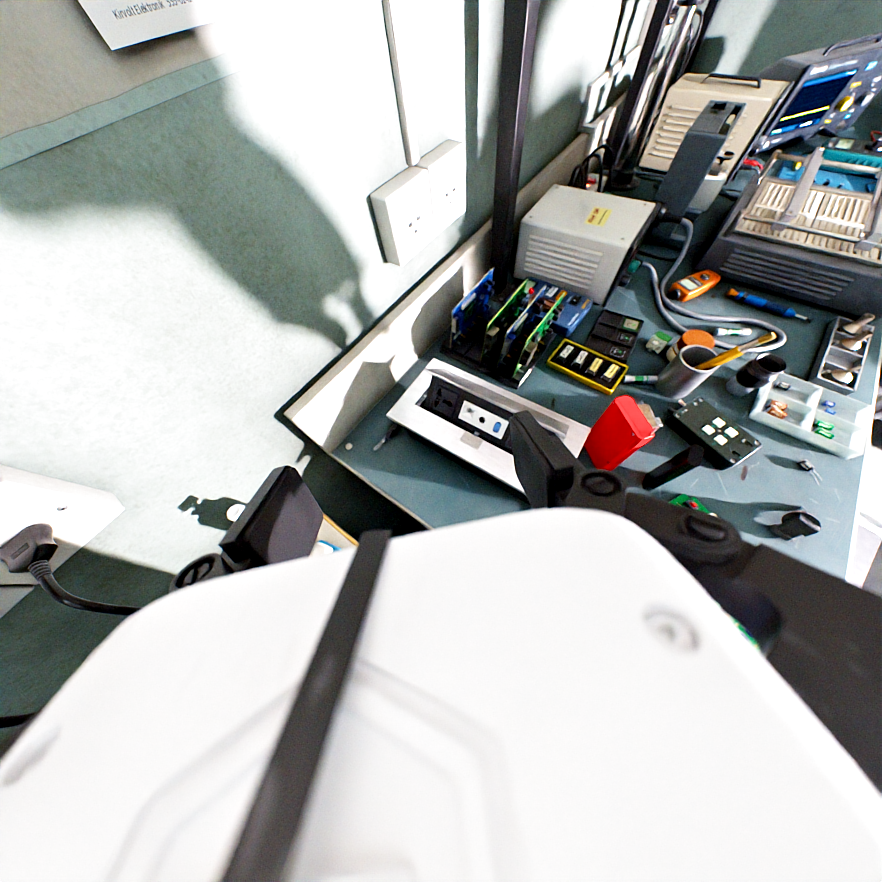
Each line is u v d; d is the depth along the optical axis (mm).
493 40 391
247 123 240
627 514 70
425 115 365
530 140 572
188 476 347
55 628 311
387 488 457
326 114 280
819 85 690
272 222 288
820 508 392
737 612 58
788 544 376
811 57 676
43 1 154
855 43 671
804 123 755
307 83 258
